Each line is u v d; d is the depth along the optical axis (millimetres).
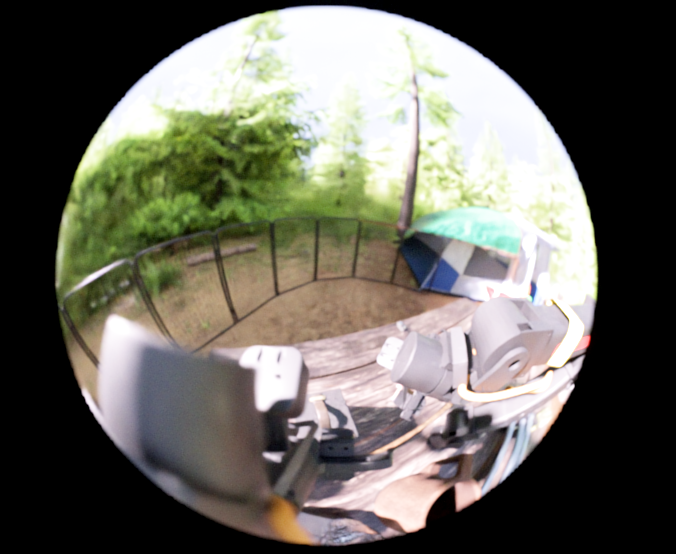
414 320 1022
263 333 1369
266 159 3448
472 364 86
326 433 87
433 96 2473
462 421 118
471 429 88
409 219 5824
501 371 53
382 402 283
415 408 153
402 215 5909
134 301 1199
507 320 63
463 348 94
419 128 3968
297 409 67
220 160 3268
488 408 94
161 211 1822
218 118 1792
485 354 70
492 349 64
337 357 741
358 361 720
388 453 59
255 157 3232
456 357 92
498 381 55
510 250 1389
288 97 2354
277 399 66
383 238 6084
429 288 2143
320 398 210
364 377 355
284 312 1691
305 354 746
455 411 146
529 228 1164
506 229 1388
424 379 104
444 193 9293
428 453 134
